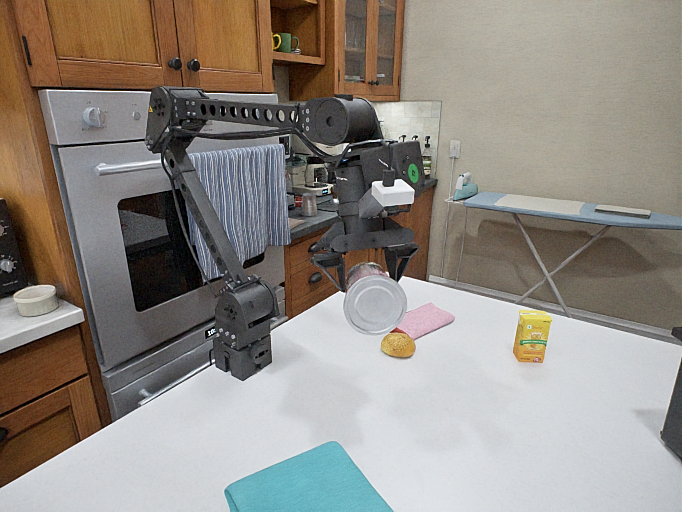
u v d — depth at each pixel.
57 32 0.955
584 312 2.647
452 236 3.006
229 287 0.793
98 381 1.212
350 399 0.793
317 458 0.643
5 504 0.585
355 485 0.597
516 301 2.645
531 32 2.396
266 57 1.467
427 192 2.904
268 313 0.843
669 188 2.246
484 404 0.780
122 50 1.078
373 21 2.484
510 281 2.863
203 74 1.275
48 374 1.075
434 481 0.622
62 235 1.056
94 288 1.101
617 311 2.550
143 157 1.141
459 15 2.579
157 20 1.127
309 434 0.709
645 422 0.737
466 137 2.759
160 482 0.619
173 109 0.755
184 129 0.742
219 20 1.295
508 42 2.474
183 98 0.751
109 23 1.040
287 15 2.317
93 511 0.575
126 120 1.084
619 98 2.257
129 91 1.078
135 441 0.694
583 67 2.307
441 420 0.741
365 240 0.544
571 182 2.494
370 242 0.545
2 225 1.101
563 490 0.607
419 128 2.911
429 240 3.116
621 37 2.182
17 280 1.154
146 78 1.133
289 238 1.604
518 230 2.740
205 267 1.307
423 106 2.853
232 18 1.332
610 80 2.257
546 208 2.280
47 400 1.086
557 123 2.450
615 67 2.230
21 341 0.986
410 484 0.617
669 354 0.936
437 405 0.777
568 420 0.741
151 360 1.297
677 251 2.303
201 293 1.400
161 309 1.284
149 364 1.293
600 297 2.580
